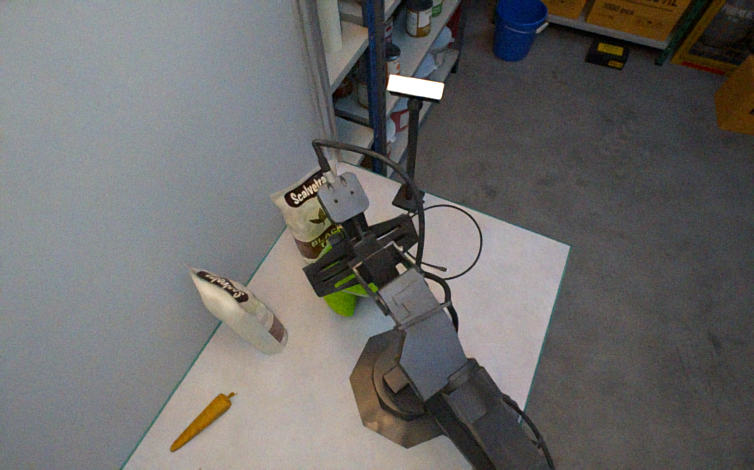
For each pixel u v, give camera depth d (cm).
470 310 80.4
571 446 136.4
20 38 33.5
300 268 85.6
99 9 38.2
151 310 60.7
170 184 54.7
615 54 220.8
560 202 183.7
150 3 42.6
